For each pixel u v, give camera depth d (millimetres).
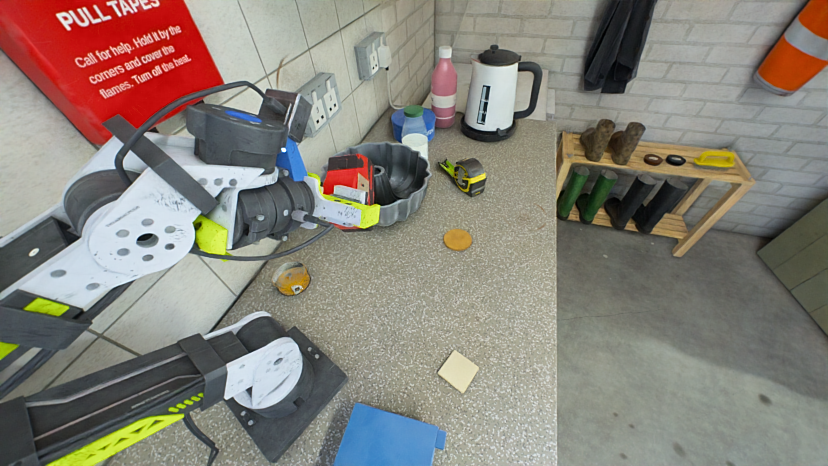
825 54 1113
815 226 1487
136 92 343
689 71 1373
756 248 1786
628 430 1204
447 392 476
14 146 294
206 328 546
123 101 334
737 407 1248
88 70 302
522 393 472
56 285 186
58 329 190
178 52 377
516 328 543
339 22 749
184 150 245
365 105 965
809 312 1497
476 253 660
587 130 1608
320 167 790
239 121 228
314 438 441
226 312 591
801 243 1540
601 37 1337
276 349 368
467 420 450
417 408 462
